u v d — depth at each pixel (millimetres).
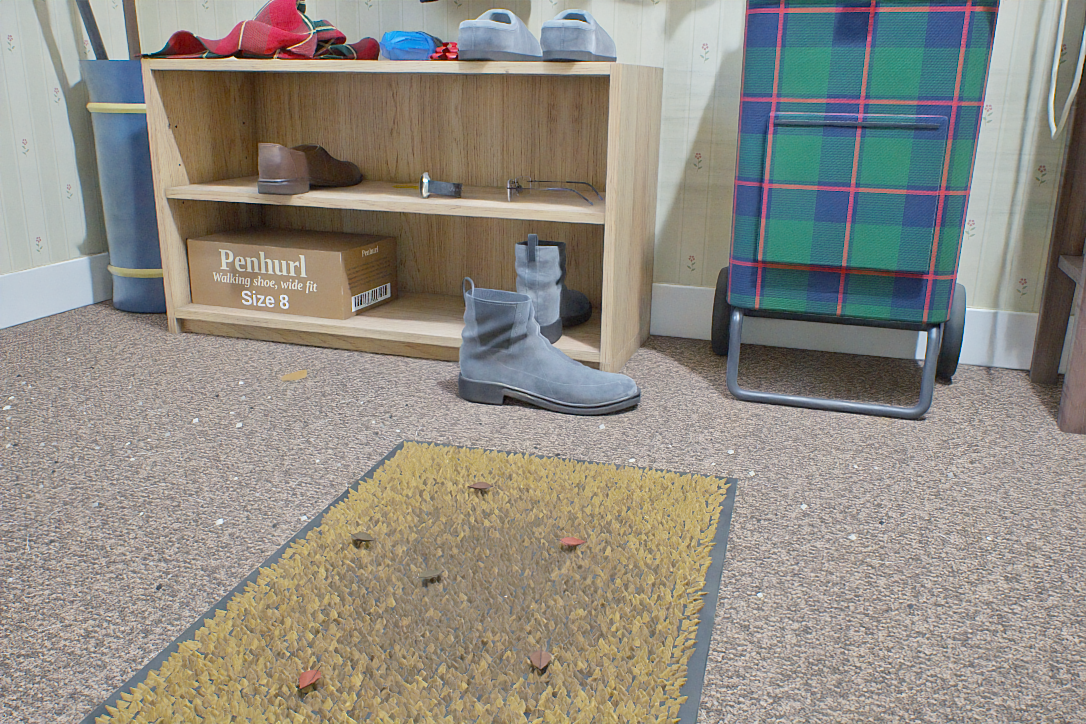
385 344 1543
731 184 1588
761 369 1493
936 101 1172
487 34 1324
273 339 1610
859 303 1269
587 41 1308
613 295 1380
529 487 1022
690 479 1049
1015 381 1452
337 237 1684
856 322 1487
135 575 844
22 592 813
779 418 1272
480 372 1303
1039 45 1393
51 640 744
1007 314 1494
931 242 1220
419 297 1748
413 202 1443
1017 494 1043
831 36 1189
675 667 714
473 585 822
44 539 907
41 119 1708
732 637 763
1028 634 774
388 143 1727
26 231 1703
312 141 1775
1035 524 971
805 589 838
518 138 1647
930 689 701
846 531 949
